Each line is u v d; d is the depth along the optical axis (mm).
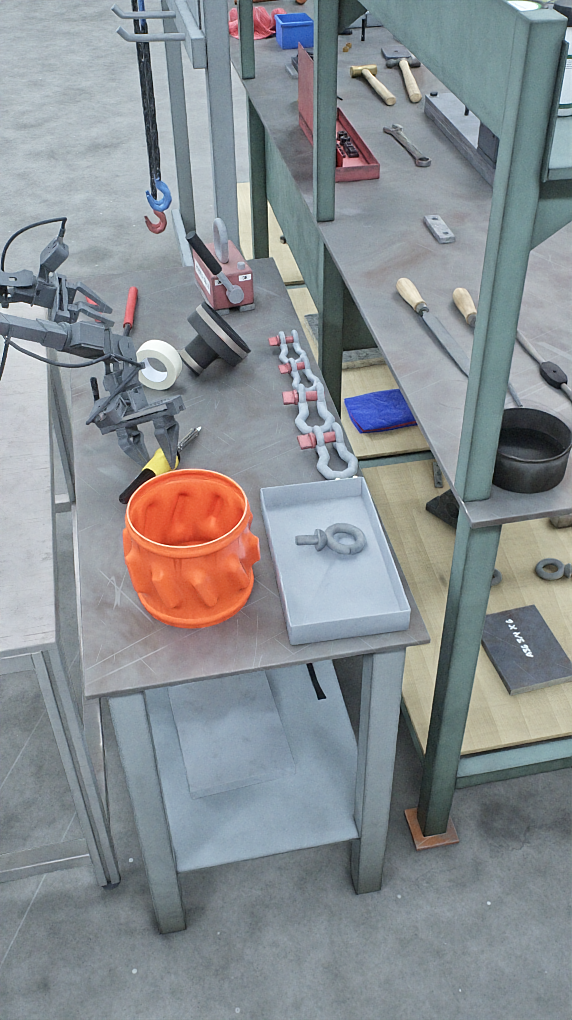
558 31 930
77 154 4758
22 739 2112
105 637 1332
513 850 1896
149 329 1970
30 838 1930
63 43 6248
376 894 1831
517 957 1737
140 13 2154
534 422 1402
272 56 2932
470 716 1886
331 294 2136
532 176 1025
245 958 1742
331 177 1964
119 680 1274
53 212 4235
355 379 2805
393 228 1997
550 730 1859
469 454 1270
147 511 1394
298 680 1968
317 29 1775
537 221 1082
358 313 2240
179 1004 1683
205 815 1735
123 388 1523
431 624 2072
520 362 1598
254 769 1778
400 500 2387
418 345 1643
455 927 1781
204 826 1719
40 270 1660
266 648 1313
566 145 1061
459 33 1193
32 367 1926
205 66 1960
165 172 4566
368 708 1451
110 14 6787
